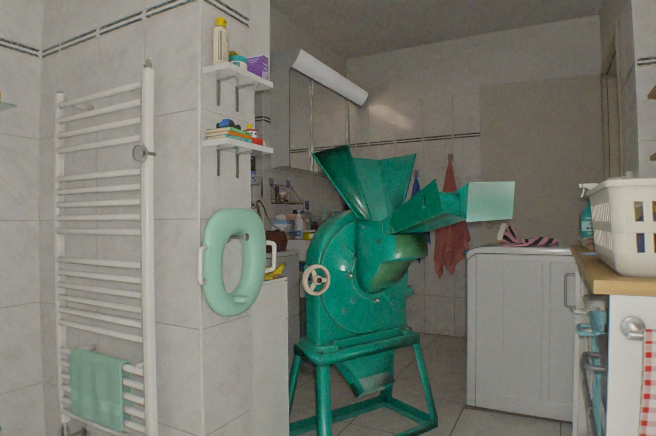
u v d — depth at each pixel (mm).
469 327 2202
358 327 1868
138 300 1395
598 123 2988
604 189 923
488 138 3270
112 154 1460
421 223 1528
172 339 1321
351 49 3790
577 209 3041
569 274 1807
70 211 1579
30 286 1649
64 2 1615
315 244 1822
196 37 1275
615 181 846
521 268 2087
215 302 1256
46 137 1663
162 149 1341
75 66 1571
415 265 3716
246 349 1450
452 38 3545
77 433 1512
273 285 1606
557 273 2011
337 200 3851
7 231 1576
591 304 1650
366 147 3932
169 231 1325
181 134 1301
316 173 3418
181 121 1302
